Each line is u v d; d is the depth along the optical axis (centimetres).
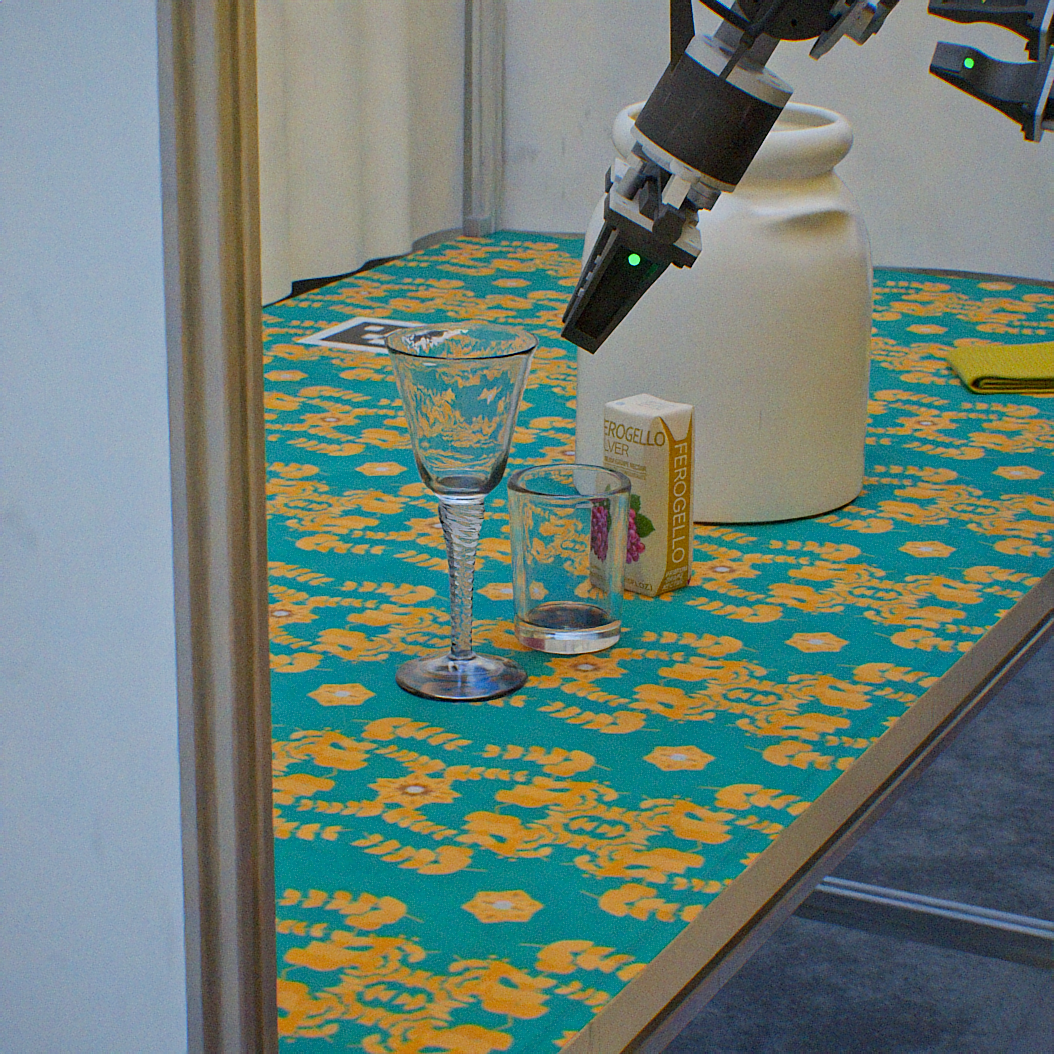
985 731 340.9
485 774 123.1
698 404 157.7
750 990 272.5
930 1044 261.9
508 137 245.0
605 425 146.4
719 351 156.6
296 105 221.0
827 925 287.0
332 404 186.4
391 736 127.5
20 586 75.1
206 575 74.1
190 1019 77.9
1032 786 323.8
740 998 270.8
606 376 160.8
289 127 220.8
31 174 70.9
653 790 121.5
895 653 139.0
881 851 305.4
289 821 117.9
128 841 74.5
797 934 284.9
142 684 72.4
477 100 241.7
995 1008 269.2
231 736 74.6
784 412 158.2
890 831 310.8
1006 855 304.6
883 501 165.1
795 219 155.7
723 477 158.8
